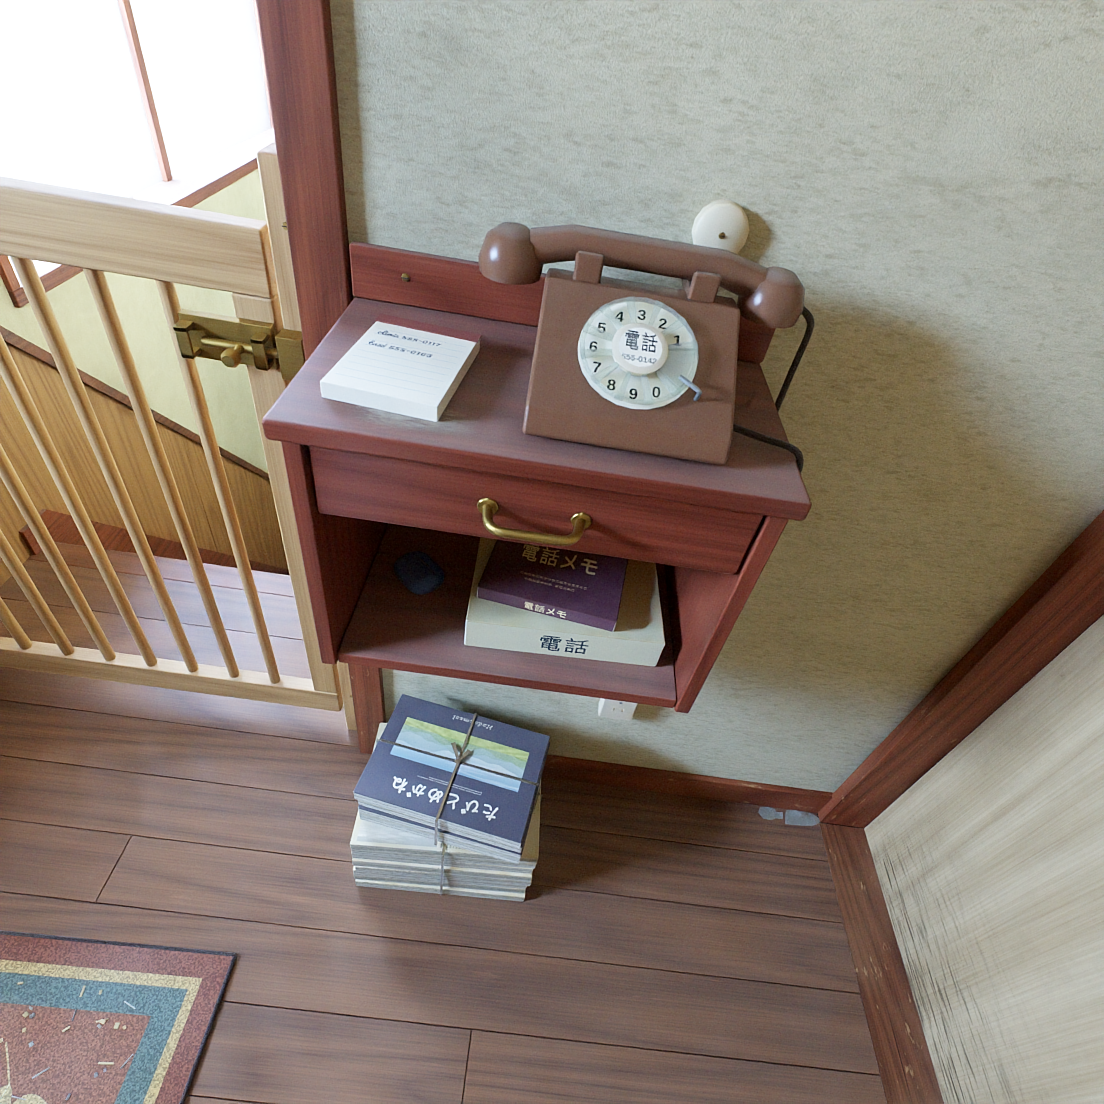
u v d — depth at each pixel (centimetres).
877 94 48.5
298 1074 86.4
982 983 89.6
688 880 112.1
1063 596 78.5
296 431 45.1
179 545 202.9
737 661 96.2
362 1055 88.8
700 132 50.9
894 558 80.1
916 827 108.0
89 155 157.5
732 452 50.2
